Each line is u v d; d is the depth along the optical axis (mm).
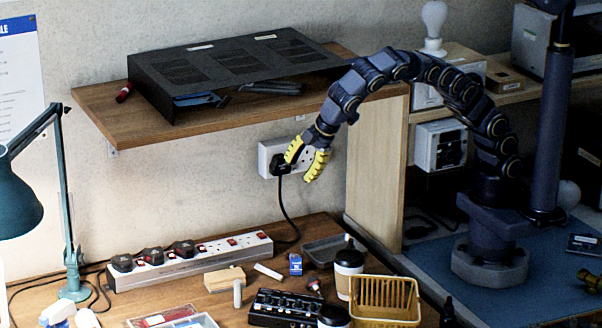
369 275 2318
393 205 2505
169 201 2600
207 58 2344
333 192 2750
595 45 2523
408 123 2423
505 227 2276
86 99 2336
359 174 2633
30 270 2544
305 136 1995
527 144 2899
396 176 2469
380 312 2325
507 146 2291
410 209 2740
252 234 2585
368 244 2645
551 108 2192
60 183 2322
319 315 2154
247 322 2323
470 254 2430
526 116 2863
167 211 2609
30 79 2365
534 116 2871
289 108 2228
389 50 1976
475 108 2219
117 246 2599
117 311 2390
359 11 2579
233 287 2441
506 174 2310
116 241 2593
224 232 2686
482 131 2264
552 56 2155
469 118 2231
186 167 2581
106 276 2501
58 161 2297
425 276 2452
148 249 2500
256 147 2625
